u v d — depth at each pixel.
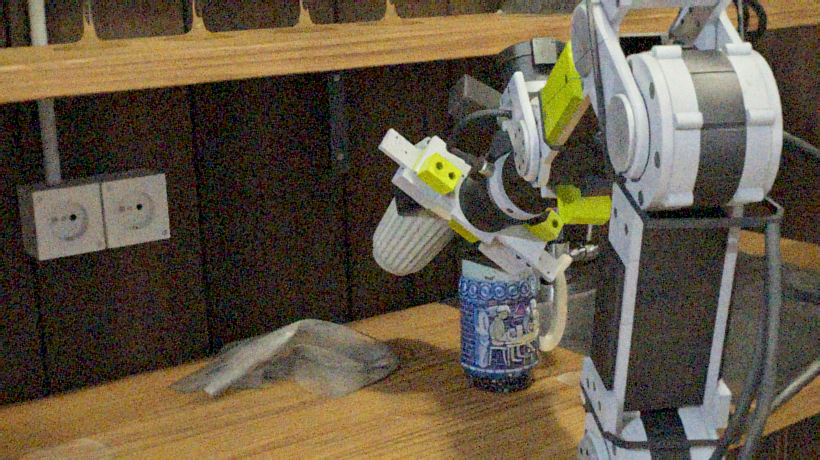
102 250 1.195
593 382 0.694
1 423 1.088
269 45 0.978
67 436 1.052
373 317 1.379
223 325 1.294
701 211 0.660
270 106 1.284
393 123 1.384
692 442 0.668
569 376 1.159
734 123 0.570
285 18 1.277
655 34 0.706
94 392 1.162
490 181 0.952
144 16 1.181
